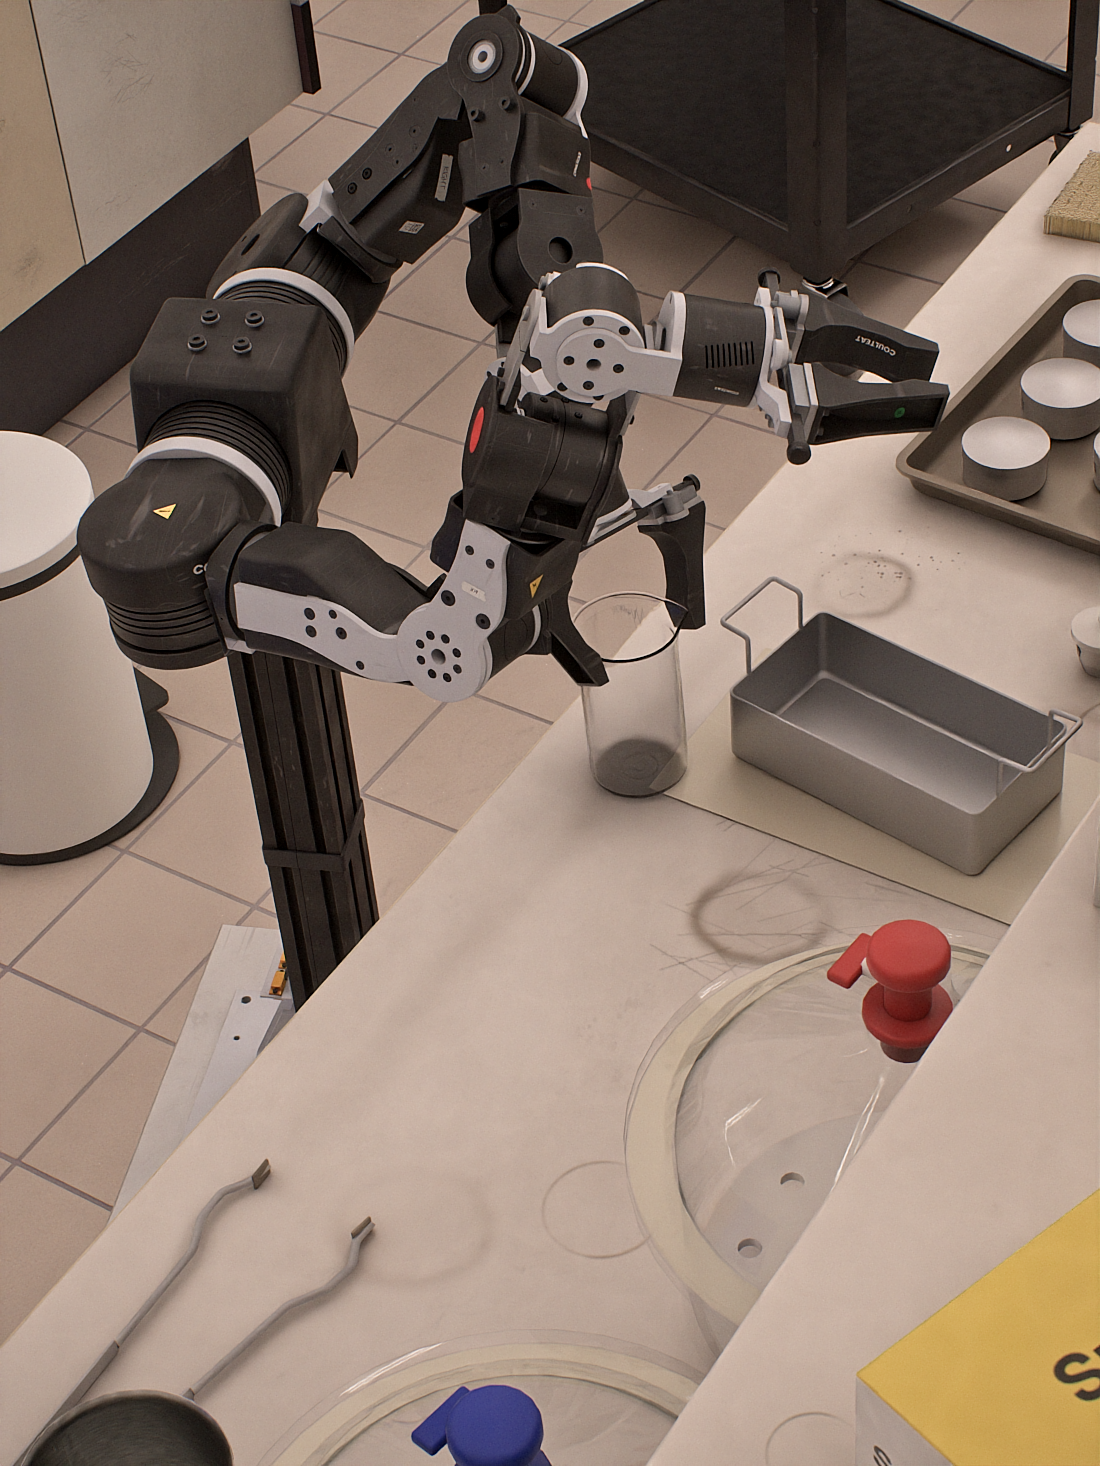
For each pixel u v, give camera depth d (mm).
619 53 4171
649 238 4156
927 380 1596
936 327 2386
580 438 1571
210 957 2488
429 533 3676
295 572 1690
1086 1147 1169
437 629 1638
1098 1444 951
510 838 1967
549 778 2009
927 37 4147
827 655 2055
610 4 4682
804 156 3671
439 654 1655
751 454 3757
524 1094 1796
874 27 4179
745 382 1539
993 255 2460
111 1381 1655
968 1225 1144
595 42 4199
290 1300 1679
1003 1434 956
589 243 1867
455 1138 1773
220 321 1851
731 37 4184
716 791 1986
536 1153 1760
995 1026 1221
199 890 3221
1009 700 1951
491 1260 1702
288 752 2049
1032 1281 1001
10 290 3637
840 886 1913
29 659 3070
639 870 1936
